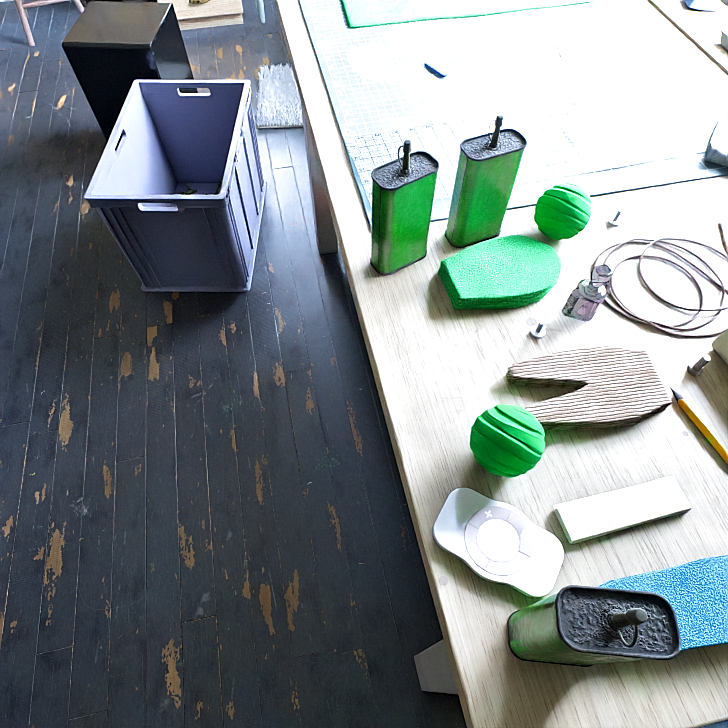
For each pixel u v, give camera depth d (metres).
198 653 1.195
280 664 1.182
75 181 2.057
